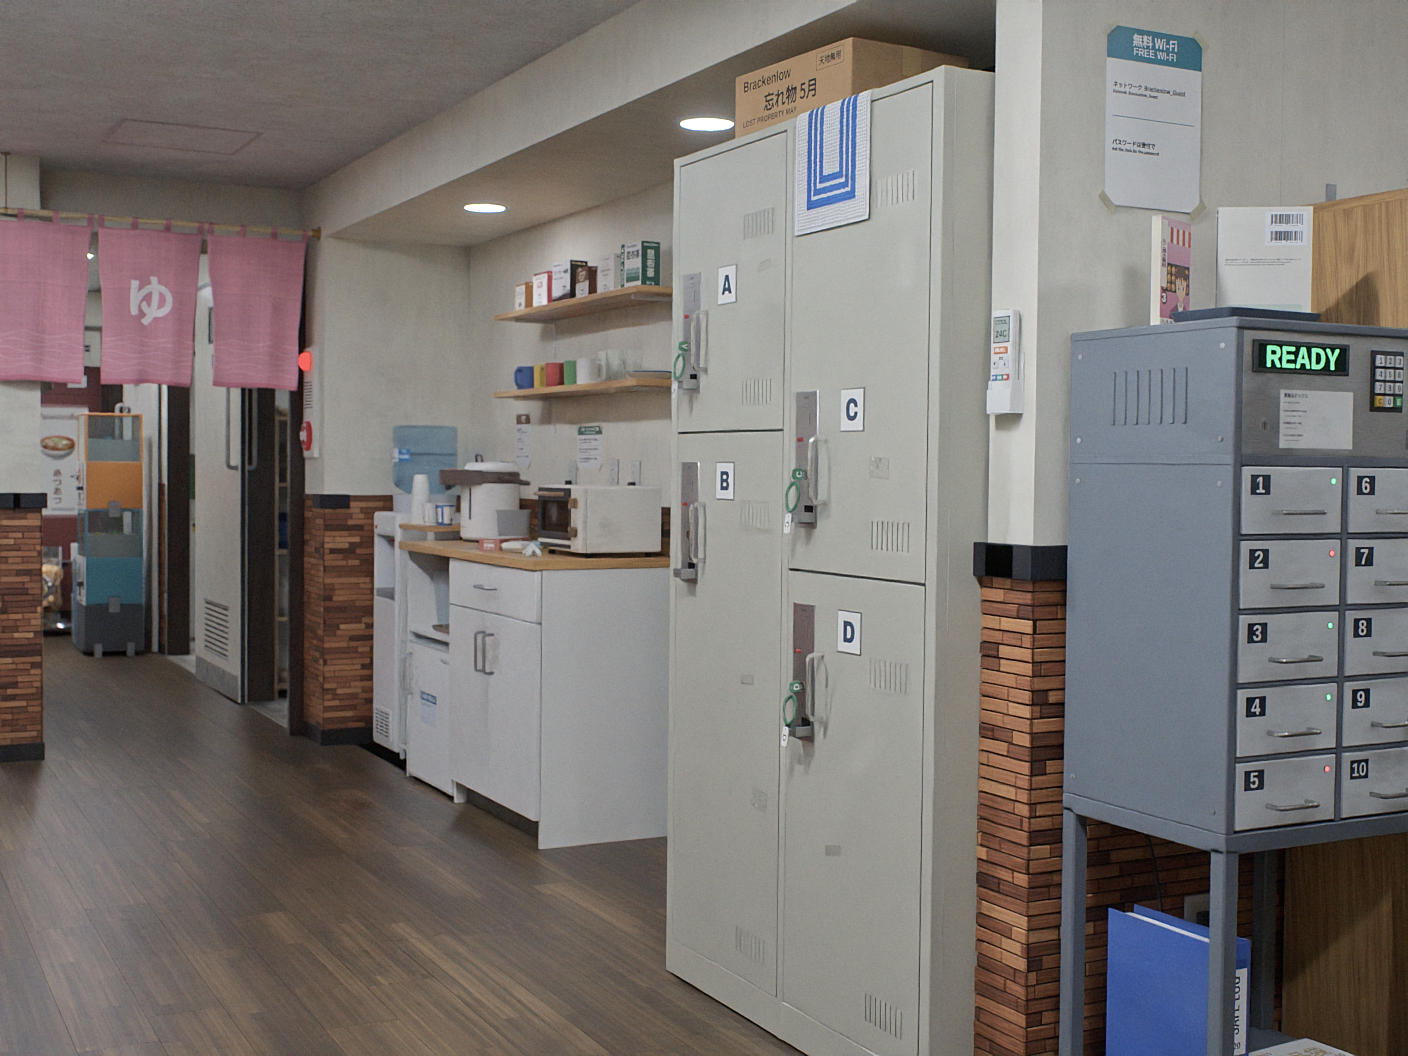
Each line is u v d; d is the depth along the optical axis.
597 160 4.904
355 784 5.877
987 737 2.850
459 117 5.208
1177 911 2.911
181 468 9.700
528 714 4.939
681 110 4.204
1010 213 2.793
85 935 3.973
